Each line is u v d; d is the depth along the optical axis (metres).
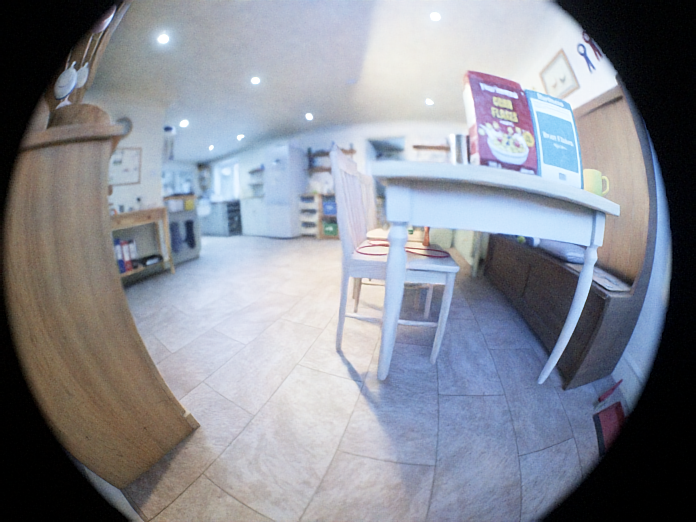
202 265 2.181
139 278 1.637
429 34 0.879
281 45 1.140
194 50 0.849
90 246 0.193
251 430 0.446
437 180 0.458
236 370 0.707
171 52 0.723
